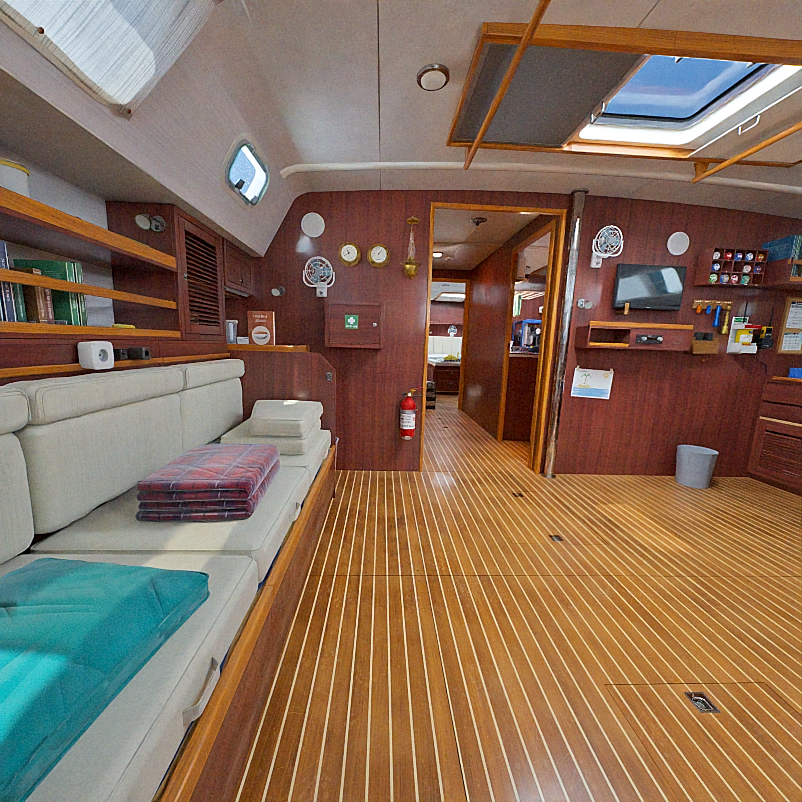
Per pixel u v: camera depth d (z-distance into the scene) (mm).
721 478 2845
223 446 1356
